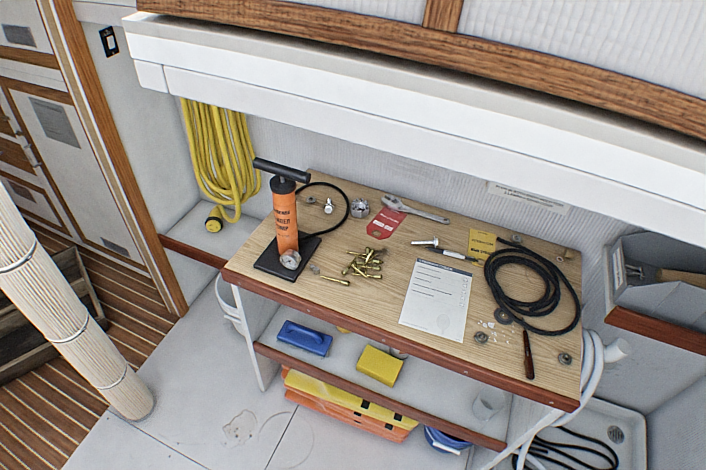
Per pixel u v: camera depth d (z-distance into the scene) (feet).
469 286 3.039
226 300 5.219
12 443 4.000
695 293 2.450
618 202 1.390
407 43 1.348
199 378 4.846
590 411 4.675
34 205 5.791
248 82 1.683
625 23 1.105
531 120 1.330
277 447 4.341
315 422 4.571
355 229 3.411
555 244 3.429
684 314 2.593
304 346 3.833
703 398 3.601
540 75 1.245
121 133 3.564
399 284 3.017
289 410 4.651
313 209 3.561
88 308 5.332
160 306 5.544
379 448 4.403
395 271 3.106
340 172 3.876
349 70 1.470
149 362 4.936
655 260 3.035
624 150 1.263
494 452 3.617
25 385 4.524
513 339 2.732
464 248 3.329
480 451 4.126
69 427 4.247
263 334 4.052
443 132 1.499
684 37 1.056
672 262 2.980
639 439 4.302
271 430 4.470
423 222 3.526
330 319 2.841
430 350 2.636
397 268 3.129
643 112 1.179
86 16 2.667
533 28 1.214
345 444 4.414
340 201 3.661
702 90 1.106
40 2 2.563
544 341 2.731
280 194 2.602
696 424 3.550
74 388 4.586
